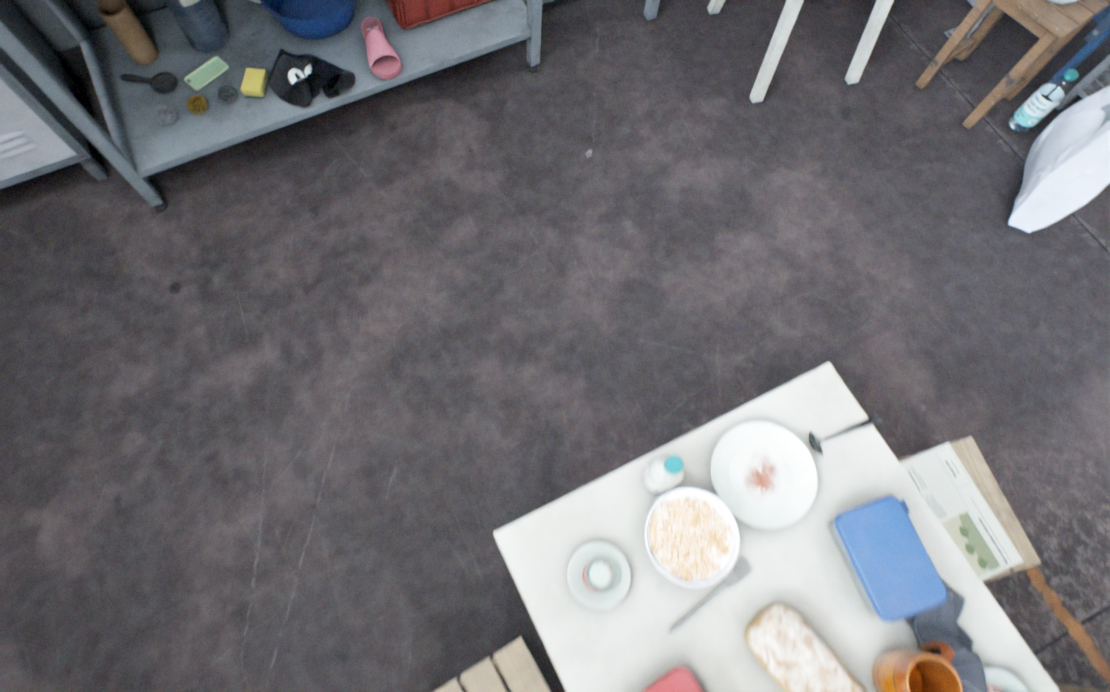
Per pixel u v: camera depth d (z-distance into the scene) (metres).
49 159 2.148
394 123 2.436
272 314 2.148
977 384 2.108
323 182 2.336
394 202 2.311
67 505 1.916
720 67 2.566
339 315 2.151
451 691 1.351
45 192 2.299
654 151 2.413
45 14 2.228
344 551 1.885
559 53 2.575
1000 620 1.159
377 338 2.124
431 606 1.837
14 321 2.121
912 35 2.648
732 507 1.205
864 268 2.254
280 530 1.903
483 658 1.791
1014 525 1.495
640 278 2.222
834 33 2.643
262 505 1.927
